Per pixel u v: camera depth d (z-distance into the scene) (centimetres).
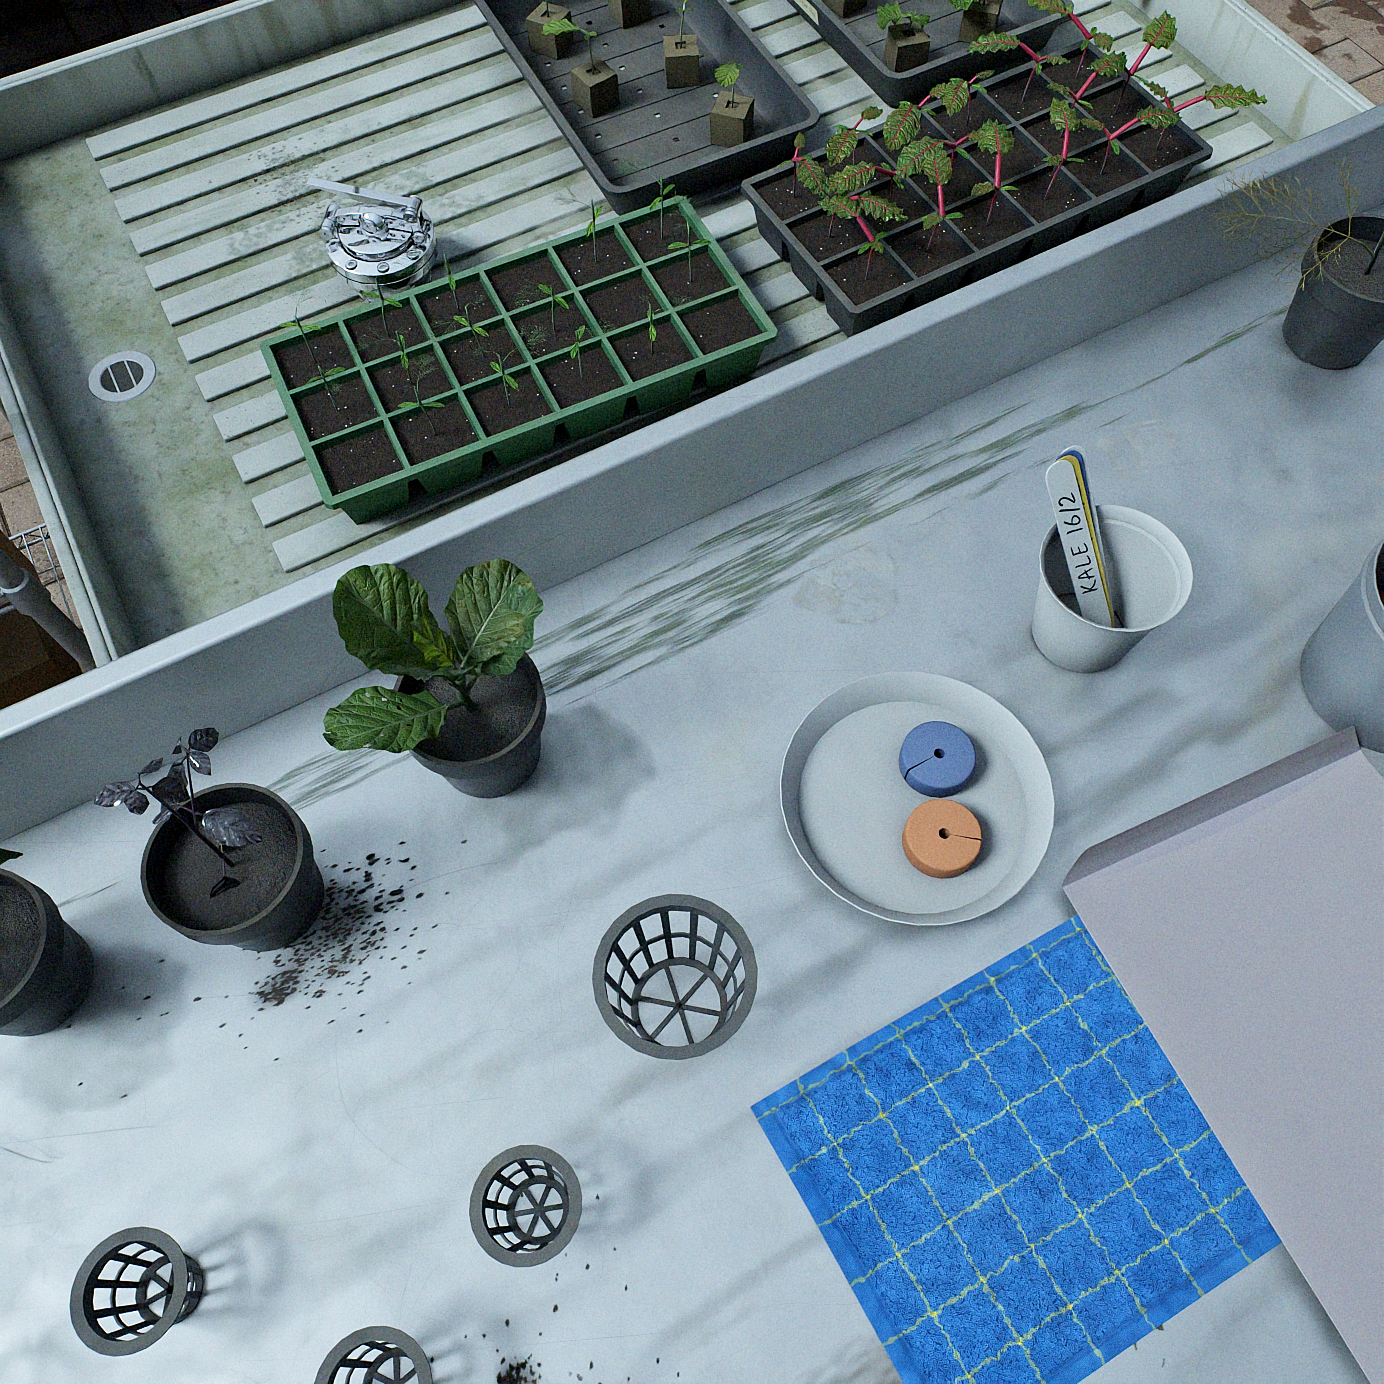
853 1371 59.7
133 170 121.3
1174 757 74.9
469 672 61.4
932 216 102.3
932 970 69.0
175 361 110.0
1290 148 85.9
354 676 78.2
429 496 101.8
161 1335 56.6
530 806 74.1
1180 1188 62.9
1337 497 83.8
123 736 71.2
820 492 84.8
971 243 106.9
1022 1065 65.9
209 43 124.2
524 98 125.5
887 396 83.2
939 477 85.2
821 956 69.5
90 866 72.8
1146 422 87.2
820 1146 64.1
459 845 73.0
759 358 105.8
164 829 65.6
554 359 101.8
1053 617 73.4
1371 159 90.3
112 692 67.4
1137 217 82.9
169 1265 62.5
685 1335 60.6
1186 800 73.5
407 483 98.2
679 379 102.8
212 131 123.9
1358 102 113.7
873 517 83.5
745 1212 63.2
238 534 100.9
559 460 103.9
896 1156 63.8
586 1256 62.4
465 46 129.6
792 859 72.2
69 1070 67.2
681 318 104.4
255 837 61.1
